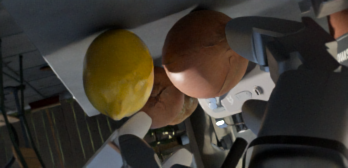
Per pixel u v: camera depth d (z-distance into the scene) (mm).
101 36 334
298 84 163
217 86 344
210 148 3194
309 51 188
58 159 4776
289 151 141
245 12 416
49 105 4546
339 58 473
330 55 180
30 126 4817
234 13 409
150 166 191
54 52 367
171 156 438
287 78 169
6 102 4290
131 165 196
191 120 3690
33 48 2967
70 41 351
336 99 150
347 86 155
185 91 355
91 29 338
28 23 291
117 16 327
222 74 339
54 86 4215
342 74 161
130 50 323
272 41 214
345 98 150
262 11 431
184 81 344
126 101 315
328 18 492
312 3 389
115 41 325
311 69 176
